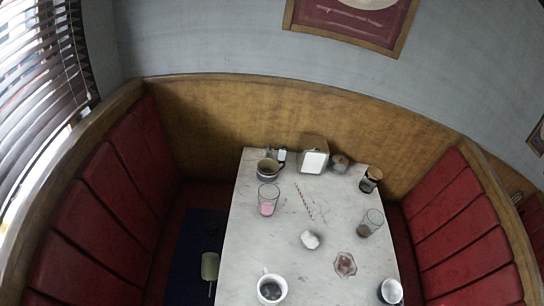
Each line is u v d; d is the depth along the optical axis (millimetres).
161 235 993
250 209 809
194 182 1213
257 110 847
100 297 503
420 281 1109
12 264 195
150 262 866
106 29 404
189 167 1141
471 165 772
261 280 571
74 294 386
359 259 745
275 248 731
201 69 688
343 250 759
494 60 413
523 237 440
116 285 601
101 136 534
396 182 1175
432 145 906
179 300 827
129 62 600
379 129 882
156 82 685
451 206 862
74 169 434
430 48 513
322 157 874
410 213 1194
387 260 756
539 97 388
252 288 641
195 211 1096
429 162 1008
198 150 1037
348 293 667
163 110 820
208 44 600
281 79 711
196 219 1070
